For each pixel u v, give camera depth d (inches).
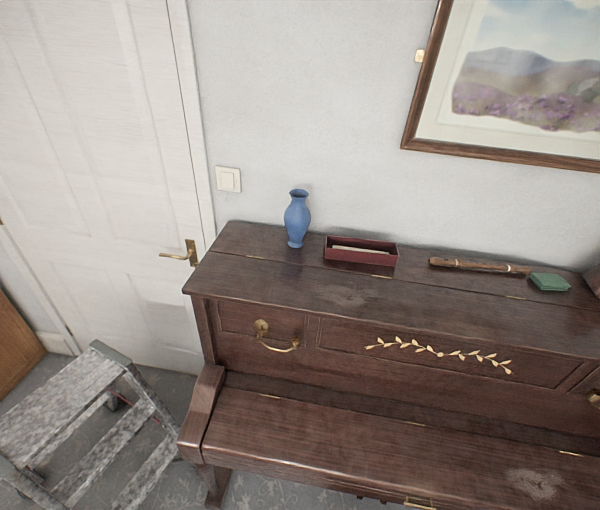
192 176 42.84
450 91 31.77
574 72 29.25
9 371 69.29
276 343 39.32
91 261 56.87
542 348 30.37
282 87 34.20
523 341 30.88
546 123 32.13
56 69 37.37
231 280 34.93
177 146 40.50
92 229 51.96
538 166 34.93
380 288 35.62
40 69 37.29
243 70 33.80
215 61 33.70
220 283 34.42
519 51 28.96
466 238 41.85
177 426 52.71
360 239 40.35
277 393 42.74
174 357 72.83
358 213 42.16
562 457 38.36
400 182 38.60
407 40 29.94
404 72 31.56
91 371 44.43
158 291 59.30
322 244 41.78
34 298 66.90
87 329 71.97
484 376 36.70
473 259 41.50
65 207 50.13
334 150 37.49
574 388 35.23
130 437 45.91
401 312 32.86
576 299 36.51
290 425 39.47
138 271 56.51
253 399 41.49
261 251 39.59
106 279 59.87
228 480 57.05
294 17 30.27
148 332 68.33
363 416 40.63
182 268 54.23
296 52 32.00
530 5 26.96
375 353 37.40
